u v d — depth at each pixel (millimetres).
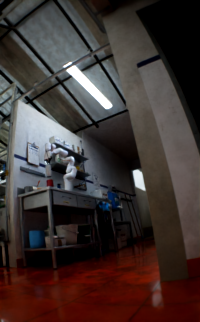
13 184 2257
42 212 2488
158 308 544
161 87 1156
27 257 2082
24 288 999
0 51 2706
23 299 780
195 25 2048
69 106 3771
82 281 1144
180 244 880
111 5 1613
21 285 1075
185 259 845
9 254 2013
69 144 3366
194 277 794
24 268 1851
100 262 1964
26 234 2193
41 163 2824
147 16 1488
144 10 1435
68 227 2206
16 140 2496
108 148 5250
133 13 1477
